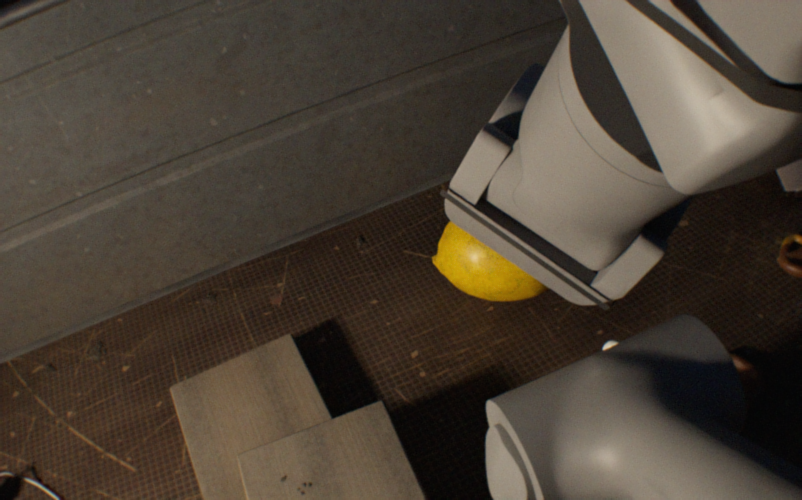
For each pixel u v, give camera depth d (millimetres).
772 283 528
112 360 587
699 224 586
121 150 552
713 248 565
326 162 629
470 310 563
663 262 564
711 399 321
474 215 317
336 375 539
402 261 615
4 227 546
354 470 428
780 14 107
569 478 314
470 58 628
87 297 611
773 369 475
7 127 505
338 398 524
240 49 544
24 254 566
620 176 212
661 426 289
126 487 494
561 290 353
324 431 452
